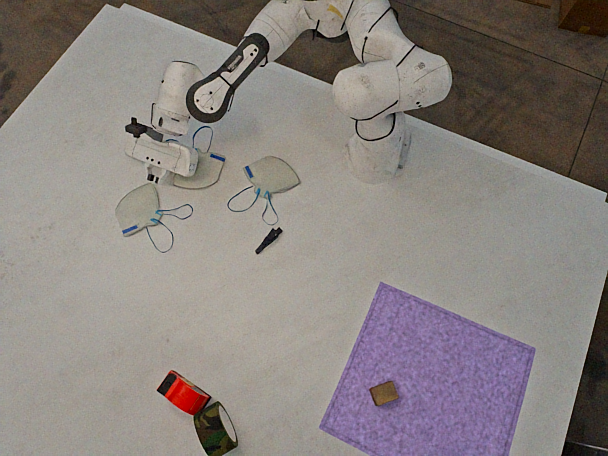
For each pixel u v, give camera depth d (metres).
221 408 0.978
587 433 1.758
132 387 1.025
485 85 2.353
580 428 1.765
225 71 1.020
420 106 0.916
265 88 1.321
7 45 2.452
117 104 1.301
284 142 1.255
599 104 2.309
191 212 1.179
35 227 1.165
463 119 2.278
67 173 1.221
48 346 1.057
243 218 1.173
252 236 1.155
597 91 2.338
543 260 1.131
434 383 1.023
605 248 1.142
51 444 0.983
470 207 1.183
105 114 1.289
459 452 0.972
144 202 1.169
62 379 1.031
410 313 1.080
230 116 1.286
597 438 1.752
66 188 1.205
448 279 1.114
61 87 1.323
